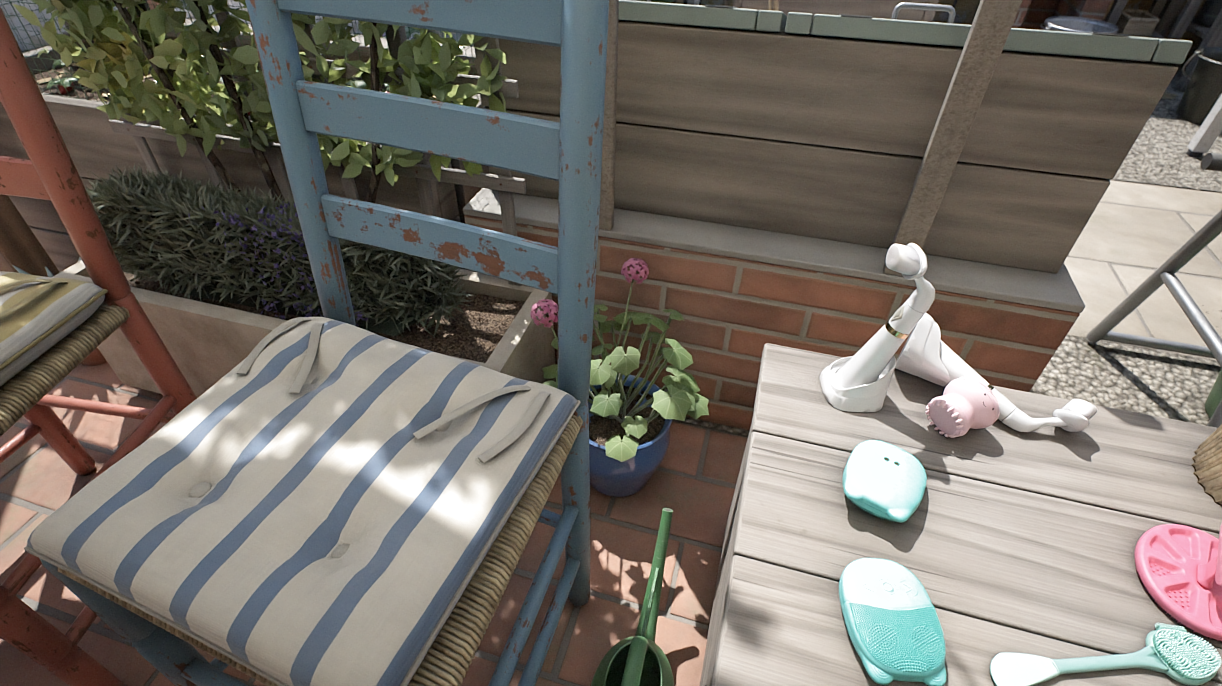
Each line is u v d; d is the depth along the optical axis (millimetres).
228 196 1040
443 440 581
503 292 1136
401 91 916
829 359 754
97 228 785
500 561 551
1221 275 1690
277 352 658
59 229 1505
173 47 982
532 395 622
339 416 591
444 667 480
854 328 1033
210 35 940
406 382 629
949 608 519
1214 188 2083
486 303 1137
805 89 897
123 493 530
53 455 1209
